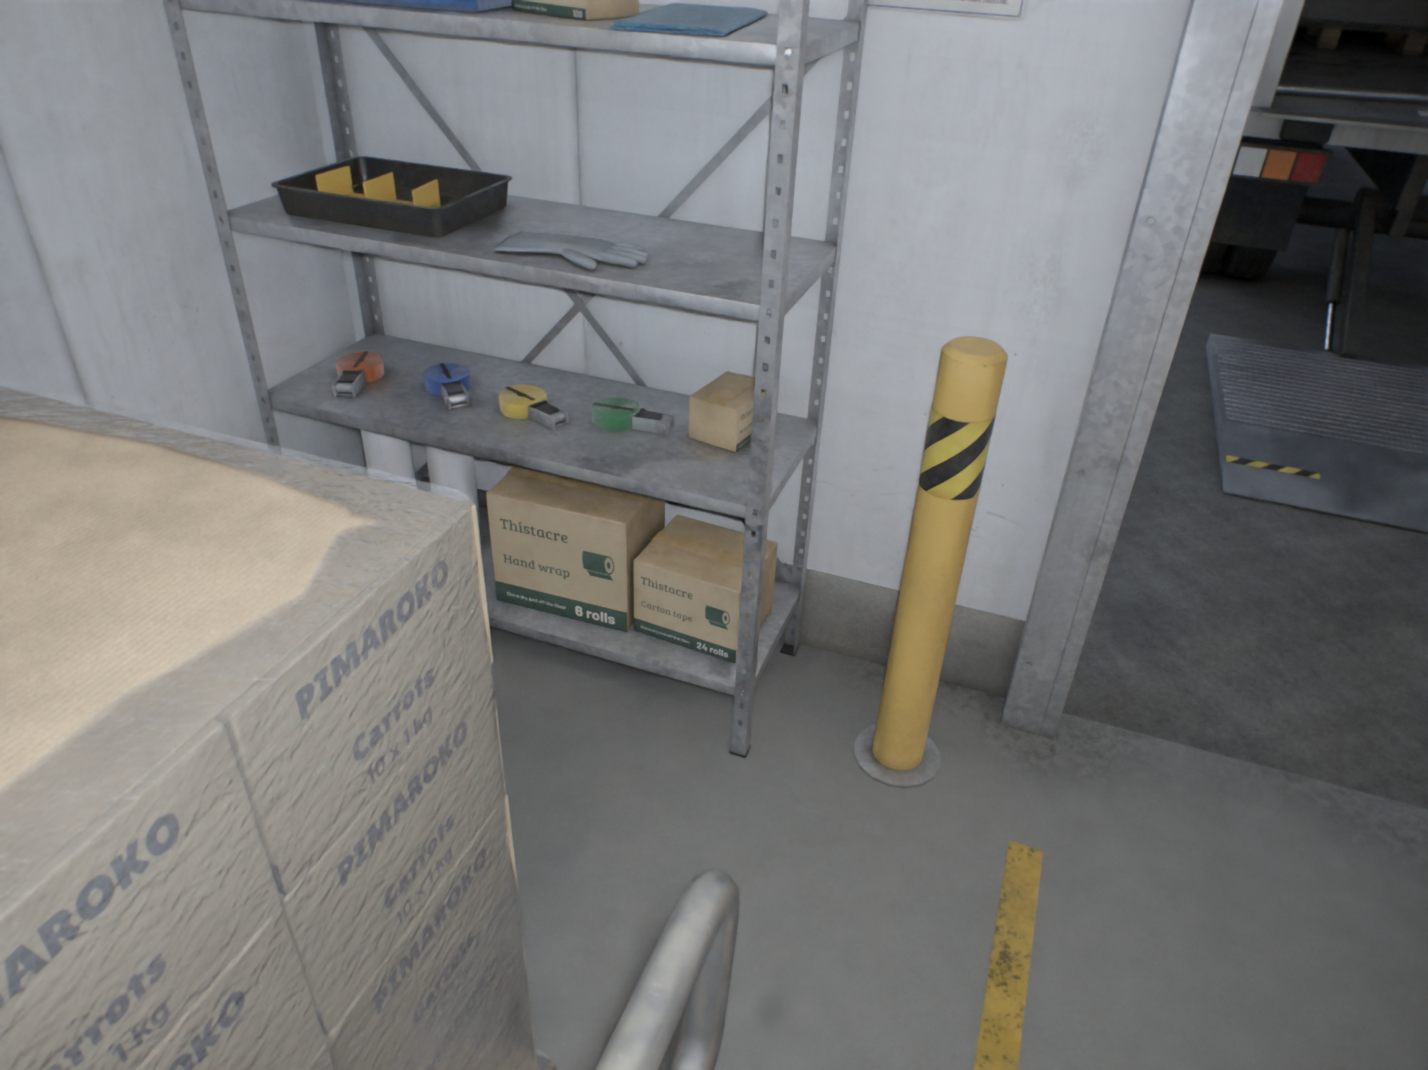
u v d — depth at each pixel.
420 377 2.317
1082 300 1.904
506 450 2.037
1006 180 1.844
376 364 2.286
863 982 1.783
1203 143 1.613
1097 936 1.882
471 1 1.634
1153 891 1.973
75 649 0.734
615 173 2.112
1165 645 2.638
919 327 2.045
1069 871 2.006
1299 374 4.055
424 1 1.656
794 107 1.488
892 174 1.911
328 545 0.861
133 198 1.904
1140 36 1.658
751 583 1.977
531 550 2.242
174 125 1.952
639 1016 0.447
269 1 1.712
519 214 2.072
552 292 2.316
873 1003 1.750
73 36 1.725
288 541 0.864
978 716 2.379
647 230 2.012
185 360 2.104
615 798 2.120
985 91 1.782
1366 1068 1.686
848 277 2.045
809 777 2.193
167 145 1.948
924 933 1.873
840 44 1.661
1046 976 1.807
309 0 1.707
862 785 2.179
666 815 2.087
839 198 1.970
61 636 0.746
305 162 2.299
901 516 2.286
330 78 2.203
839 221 1.938
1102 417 1.898
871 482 2.269
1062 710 2.271
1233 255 5.096
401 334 2.538
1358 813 2.167
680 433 2.130
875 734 2.224
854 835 2.062
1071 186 1.810
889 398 2.148
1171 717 2.403
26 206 1.714
